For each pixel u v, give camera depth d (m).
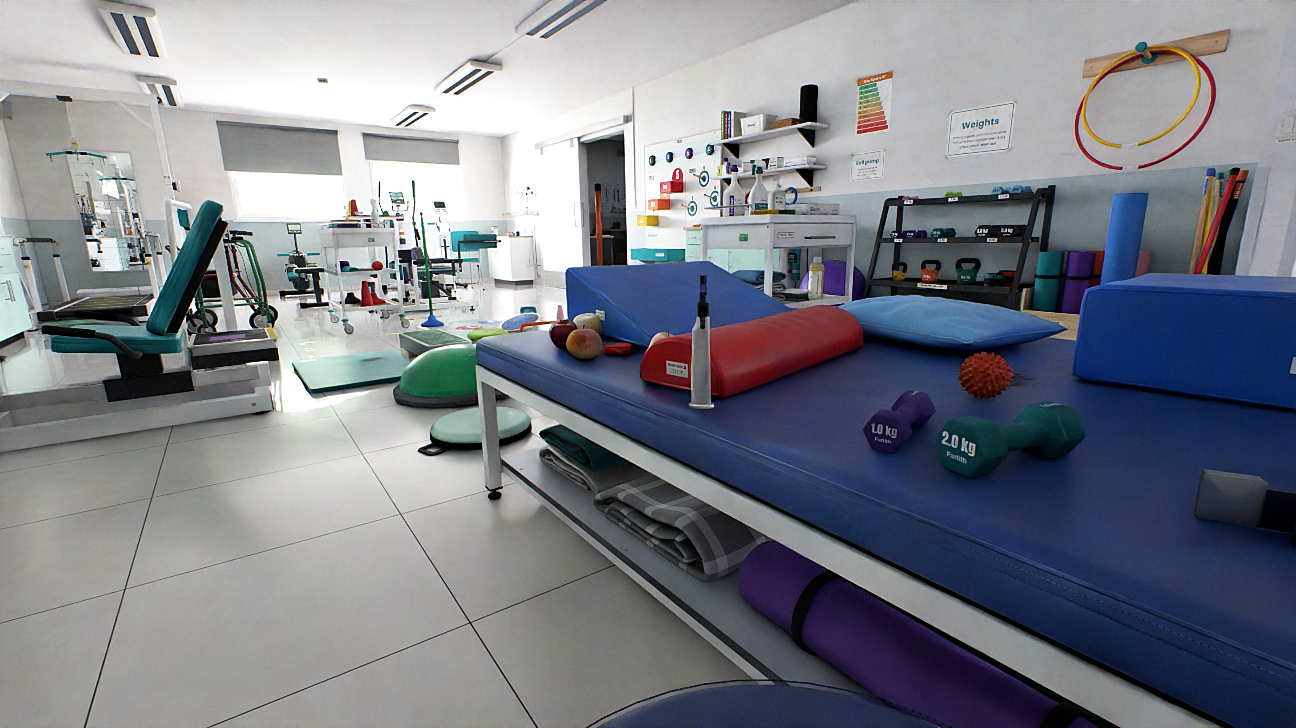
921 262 4.258
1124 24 3.146
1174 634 0.432
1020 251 3.415
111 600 1.285
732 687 0.370
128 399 2.513
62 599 1.291
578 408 1.174
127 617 1.225
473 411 2.427
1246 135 2.835
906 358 1.299
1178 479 0.648
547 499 1.491
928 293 4.248
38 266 7.031
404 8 4.377
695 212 6.145
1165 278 1.130
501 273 9.812
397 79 6.317
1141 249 3.222
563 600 1.259
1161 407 0.908
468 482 1.876
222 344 3.657
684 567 1.134
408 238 9.446
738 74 5.440
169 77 6.101
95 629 1.189
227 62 5.623
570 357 1.351
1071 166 3.431
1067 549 0.510
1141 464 0.690
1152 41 3.064
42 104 6.832
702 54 5.612
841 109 4.614
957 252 4.037
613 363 1.283
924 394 0.825
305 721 0.953
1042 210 3.584
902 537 0.607
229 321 4.181
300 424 2.496
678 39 5.170
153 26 4.461
